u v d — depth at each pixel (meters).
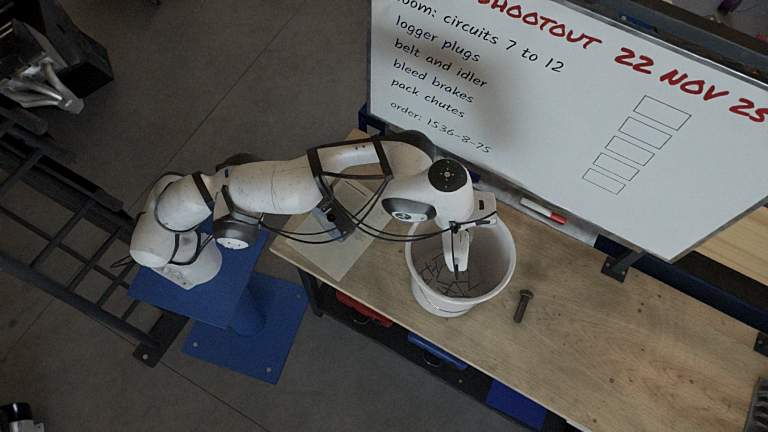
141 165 2.758
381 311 1.569
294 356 2.399
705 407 1.483
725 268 1.657
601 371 1.515
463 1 1.062
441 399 2.341
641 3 0.892
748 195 1.095
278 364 2.372
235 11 3.170
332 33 3.121
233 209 1.128
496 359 1.521
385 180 1.039
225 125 2.863
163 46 3.059
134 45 3.057
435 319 1.563
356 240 1.653
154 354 2.384
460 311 1.419
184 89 2.947
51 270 2.531
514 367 1.514
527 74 1.133
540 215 1.492
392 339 2.218
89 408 2.297
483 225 1.162
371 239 1.656
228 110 2.900
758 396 1.491
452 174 0.986
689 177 1.137
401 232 1.667
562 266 1.634
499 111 1.276
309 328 2.449
